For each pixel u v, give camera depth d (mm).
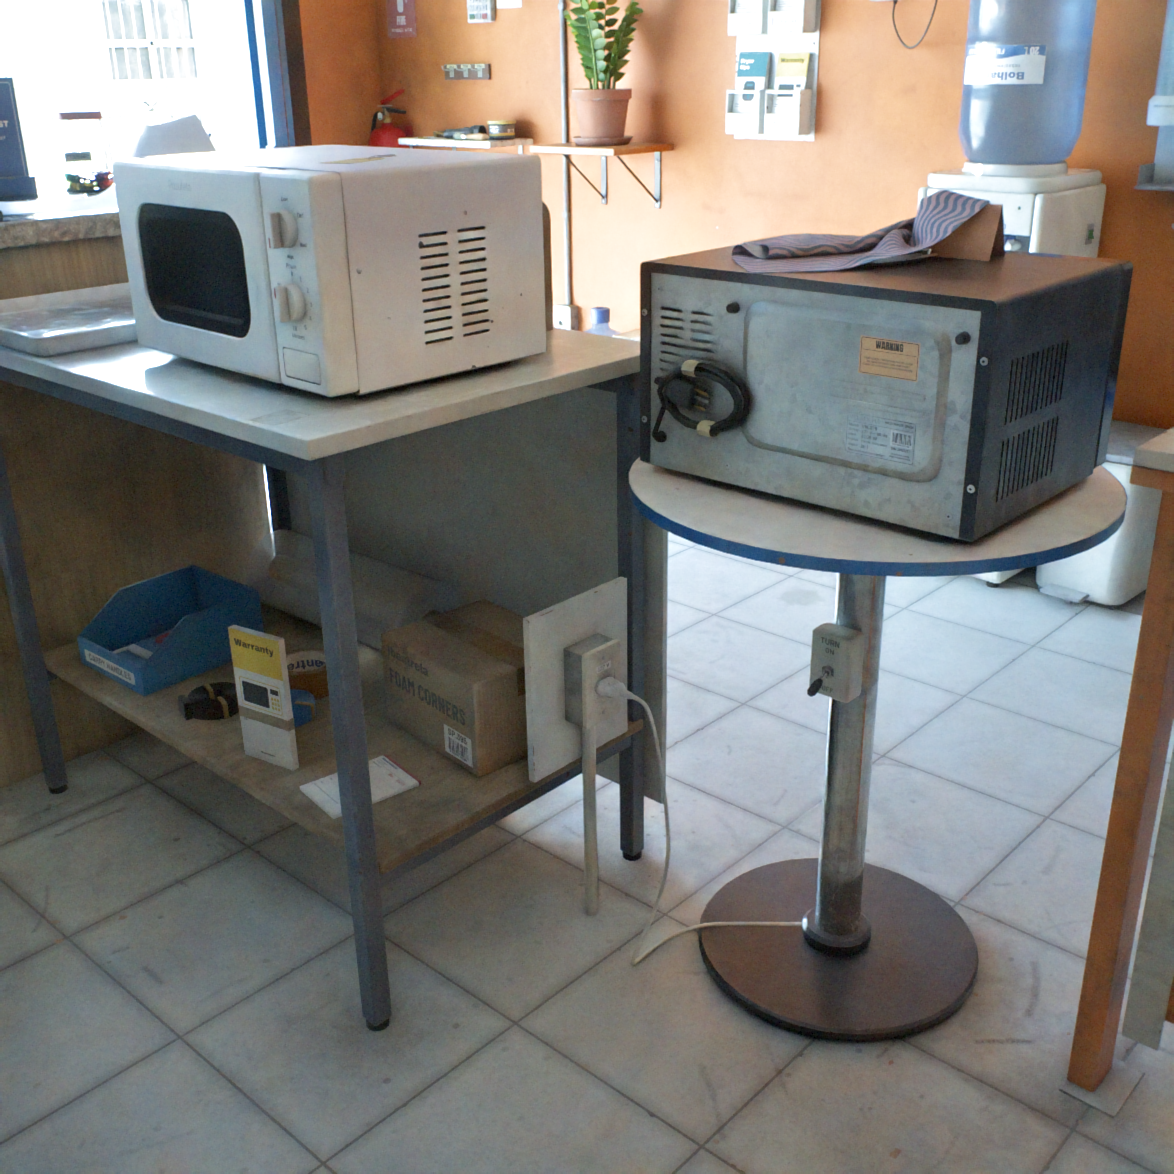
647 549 1911
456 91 4359
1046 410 1383
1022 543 1359
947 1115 1574
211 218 1539
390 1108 1599
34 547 2261
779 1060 1665
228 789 2313
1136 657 1393
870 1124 1562
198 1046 1706
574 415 1934
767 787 2289
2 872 2084
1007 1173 1490
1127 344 3080
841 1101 1597
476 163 1530
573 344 1803
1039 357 1335
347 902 1994
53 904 2002
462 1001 1779
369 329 1478
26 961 1875
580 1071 1652
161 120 5589
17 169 2520
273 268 1469
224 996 1797
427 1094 1620
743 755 2396
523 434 2023
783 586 3160
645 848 2118
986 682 2658
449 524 2219
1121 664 2726
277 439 1405
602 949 1879
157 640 2272
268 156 1660
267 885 2039
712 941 1851
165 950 1893
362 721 1560
